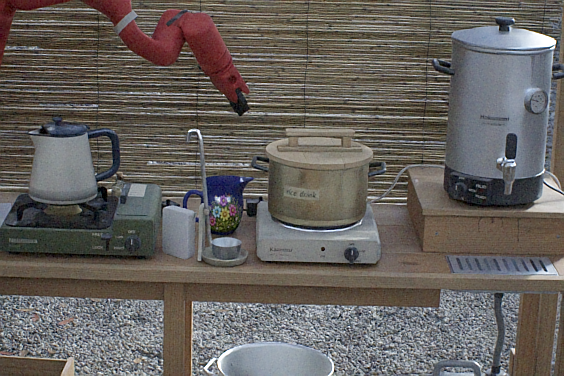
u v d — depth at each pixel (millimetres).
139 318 4836
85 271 3070
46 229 3098
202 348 4578
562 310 3168
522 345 3667
